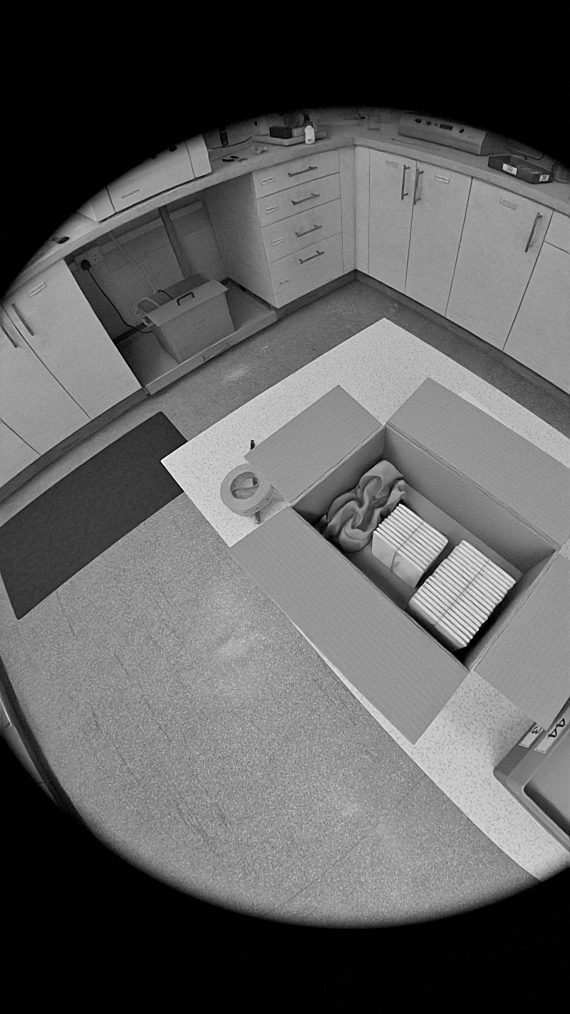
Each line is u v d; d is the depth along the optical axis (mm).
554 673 368
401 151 1413
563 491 456
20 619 1360
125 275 1823
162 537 1524
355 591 416
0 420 1342
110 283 1795
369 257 2071
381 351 769
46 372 1377
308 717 1208
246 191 1501
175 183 1206
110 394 1671
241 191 1525
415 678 369
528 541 474
